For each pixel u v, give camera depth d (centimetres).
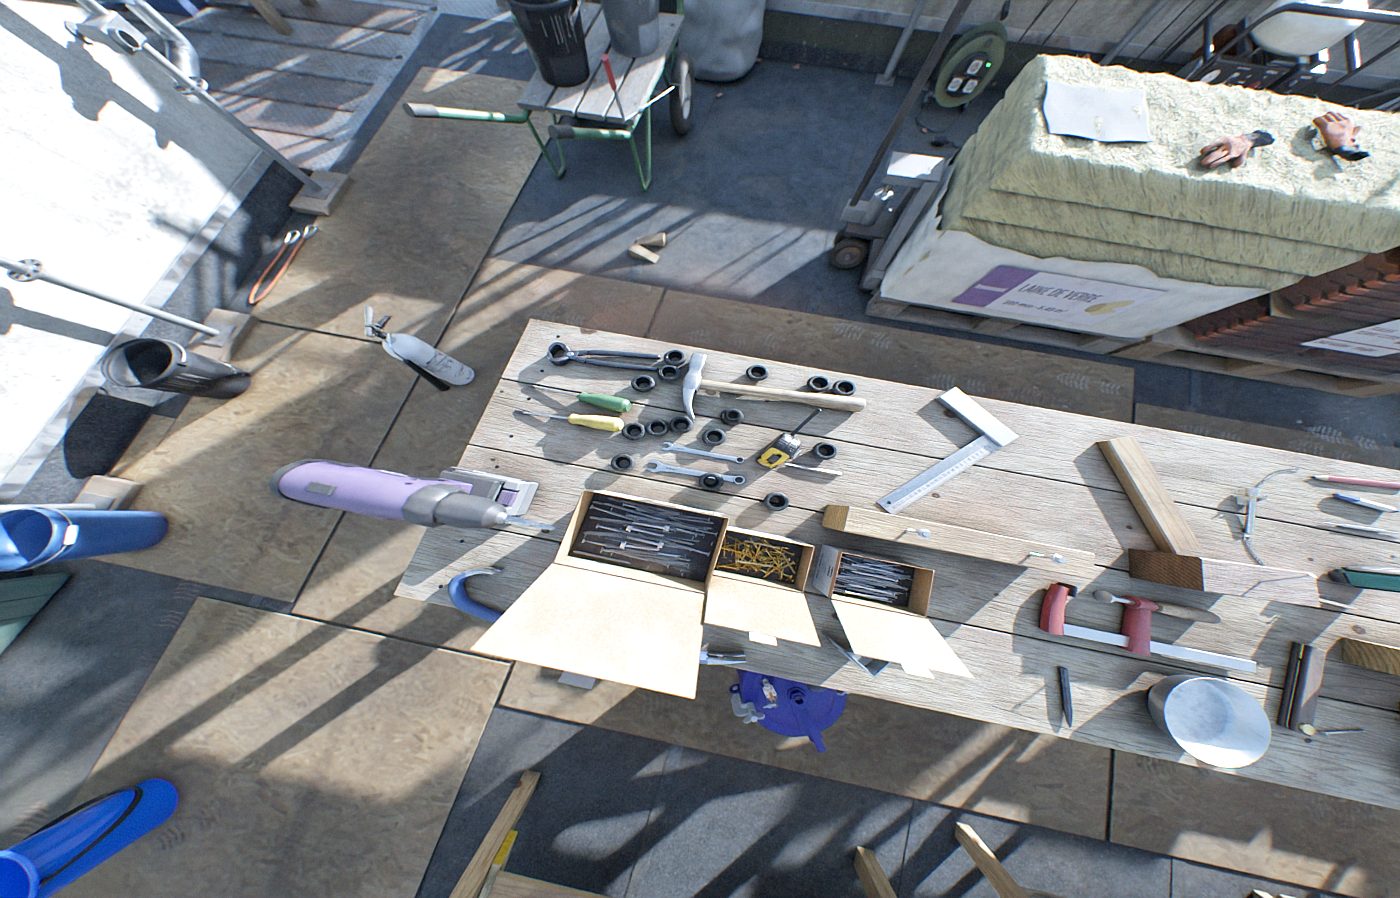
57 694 122.0
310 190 164.5
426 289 156.8
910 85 185.3
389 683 121.9
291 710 120.0
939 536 44.1
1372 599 49.9
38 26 102.0
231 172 145.4
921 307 155.7
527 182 171.2
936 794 114.6
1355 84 158.8
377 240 162.6
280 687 121.6
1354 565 50.9
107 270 125.4
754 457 54.5
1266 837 112.0
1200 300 113.0
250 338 151.5
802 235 164.3
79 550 114.2
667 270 160.1
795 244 163.2
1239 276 102.9
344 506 29.2
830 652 48.4
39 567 131.2
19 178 106.3
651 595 39.0
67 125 110.5
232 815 113.4
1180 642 48.6
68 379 125.0
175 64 137.3
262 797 114.5
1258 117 87.2
